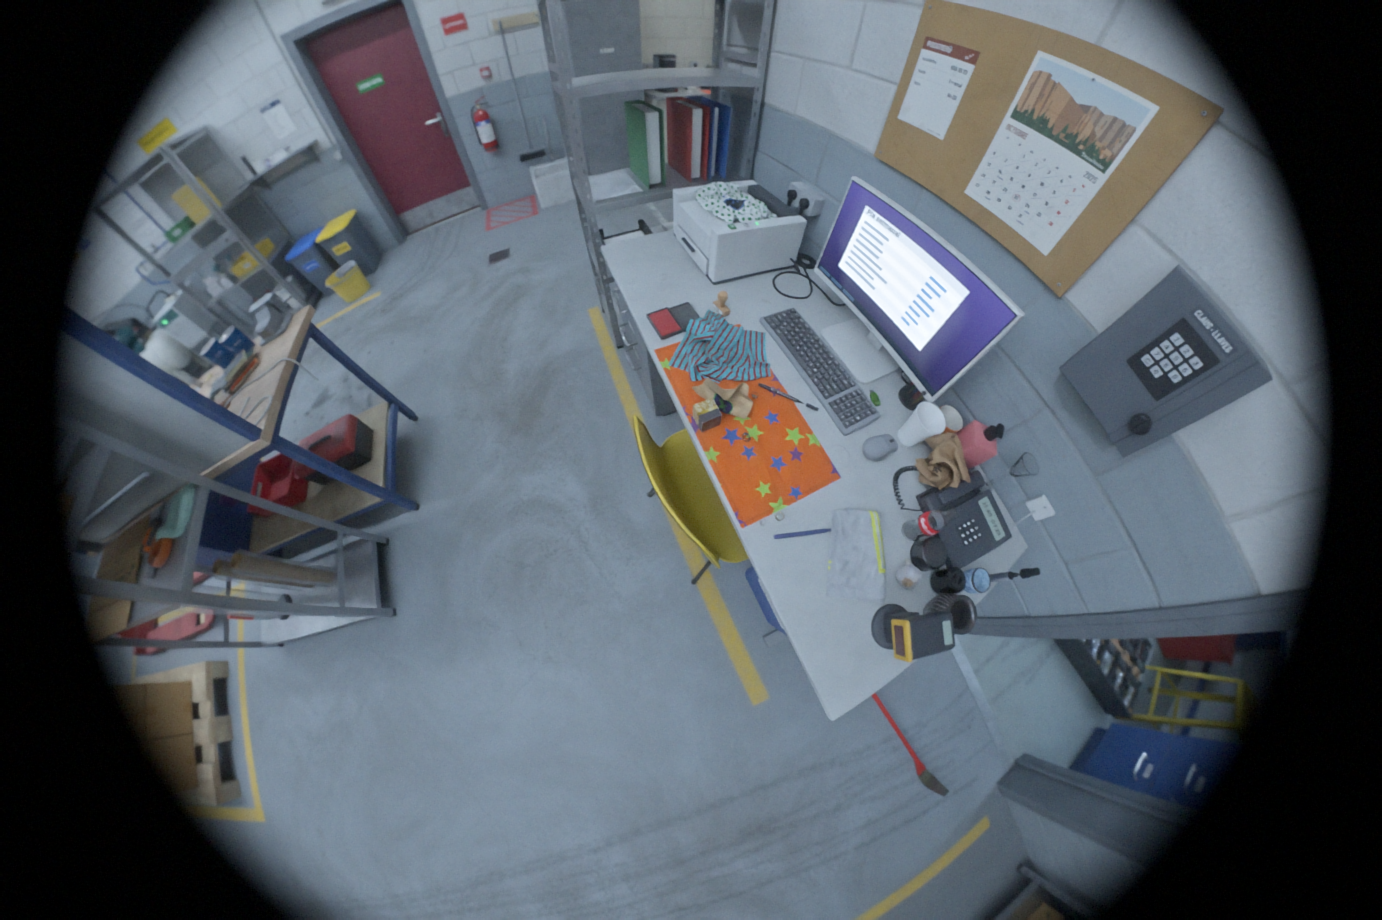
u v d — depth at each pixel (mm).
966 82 391
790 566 640
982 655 1068
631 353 1656
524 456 1520
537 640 1128
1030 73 281
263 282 1905
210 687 590
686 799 844
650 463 751
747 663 1121
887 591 609
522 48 1729
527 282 2164
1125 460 389
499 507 1391
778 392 833
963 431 714
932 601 557
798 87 795
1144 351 284
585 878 639
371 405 1635
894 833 714
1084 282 388
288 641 917
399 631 1066
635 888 632
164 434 349
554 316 1985
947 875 561
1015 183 423
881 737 941
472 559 1266
